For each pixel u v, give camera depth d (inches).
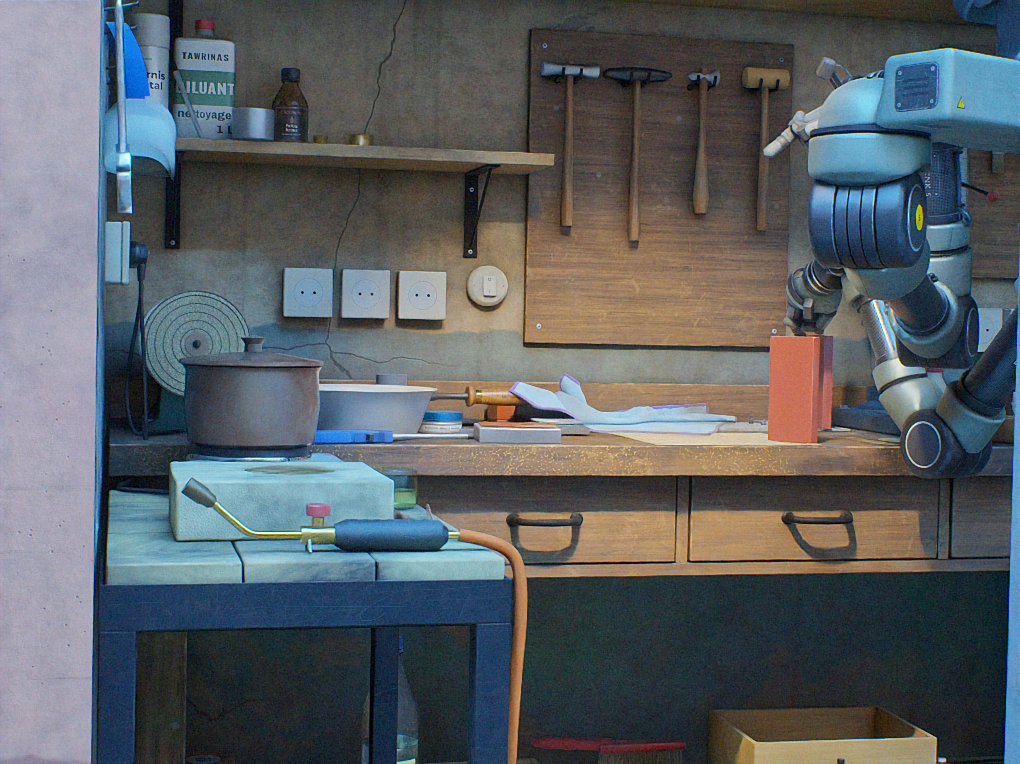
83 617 61.20
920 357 90.62
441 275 116.39
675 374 121.97
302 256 115.48
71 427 60.86
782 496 100.85
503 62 118.22
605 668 121.56
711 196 121.36
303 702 116.62
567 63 117.26
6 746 60.74
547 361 119.74
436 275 116.31
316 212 115.59
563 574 98.06
